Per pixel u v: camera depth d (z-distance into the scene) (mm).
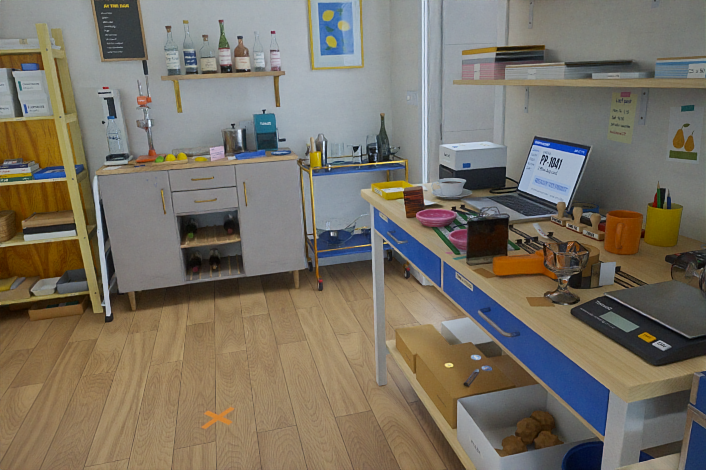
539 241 1420
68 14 3080
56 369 2630
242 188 3171
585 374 919
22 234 3226
